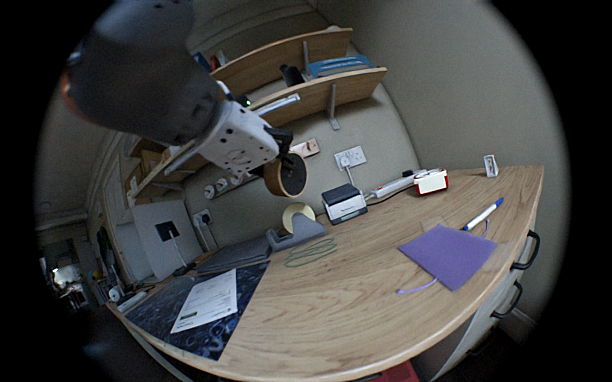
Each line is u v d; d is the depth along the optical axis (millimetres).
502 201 97
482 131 217
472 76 152
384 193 526
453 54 163
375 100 641
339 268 220
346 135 667
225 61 485
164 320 141
